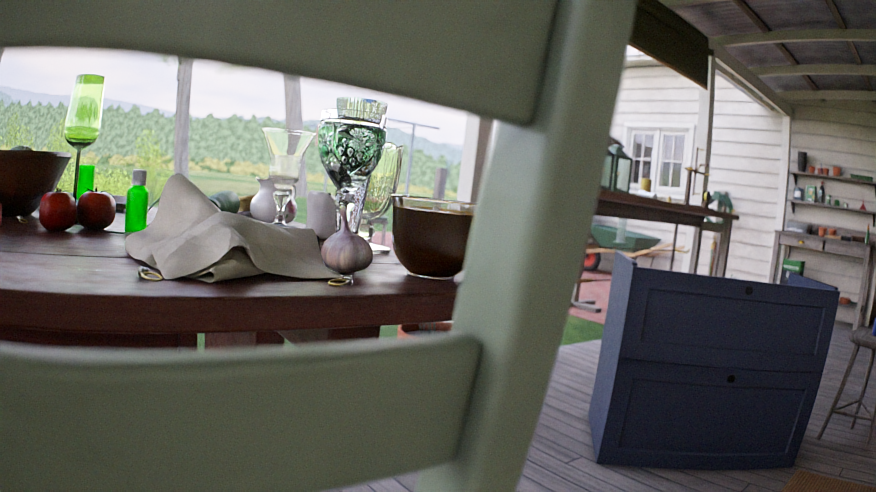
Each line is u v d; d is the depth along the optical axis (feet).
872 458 4.947
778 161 18.559
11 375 0.310
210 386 0.449
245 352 0.489
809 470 5.096
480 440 0.664
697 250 12.732
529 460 5.696
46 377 0.339
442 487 0.709
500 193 0.649
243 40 0.391
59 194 1.847
